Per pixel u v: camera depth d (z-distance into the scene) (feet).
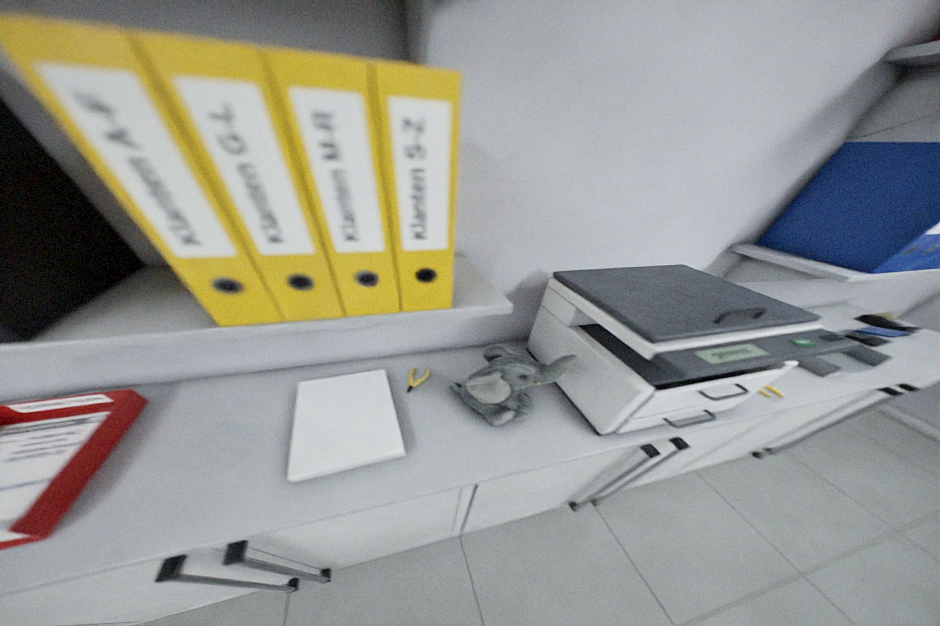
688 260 3.017
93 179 1.460
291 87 0.780
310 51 1.323
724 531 4.067
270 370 2.693
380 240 1.151
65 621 2.204
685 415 2.306
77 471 1.722
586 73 1.635
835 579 3.656
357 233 1.109
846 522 4.251
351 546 2.709
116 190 0.847
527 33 1.455
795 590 3.542
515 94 1.627
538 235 2.345
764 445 4.597
